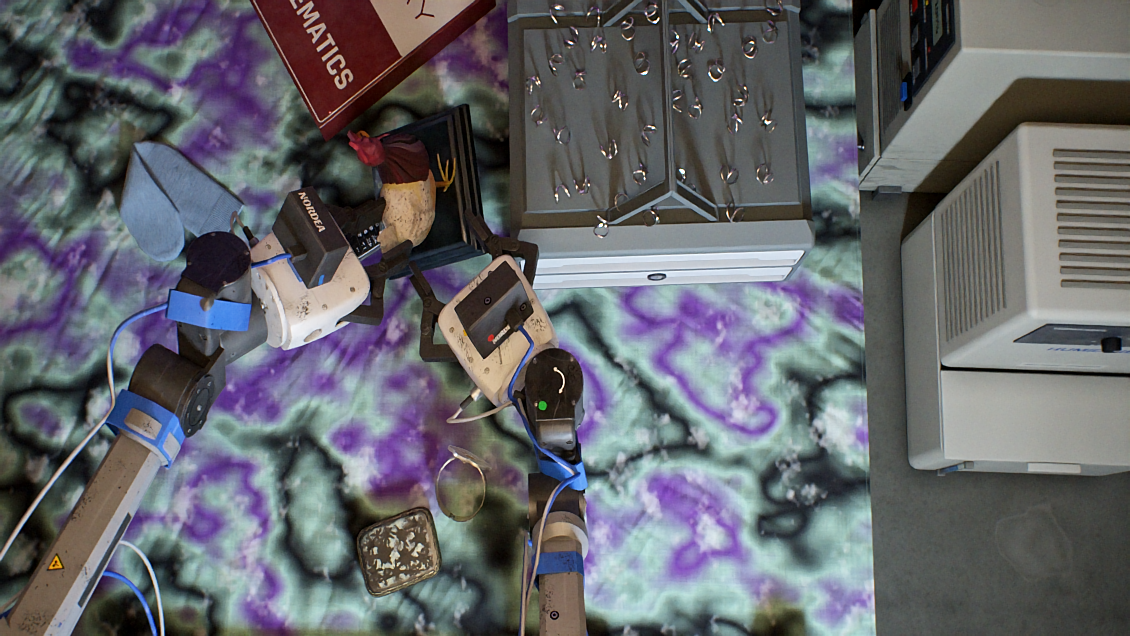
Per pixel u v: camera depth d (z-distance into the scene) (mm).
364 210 1075
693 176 1174
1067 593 1993
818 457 1271
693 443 1274
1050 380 1855
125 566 1247
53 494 1262
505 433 1276
